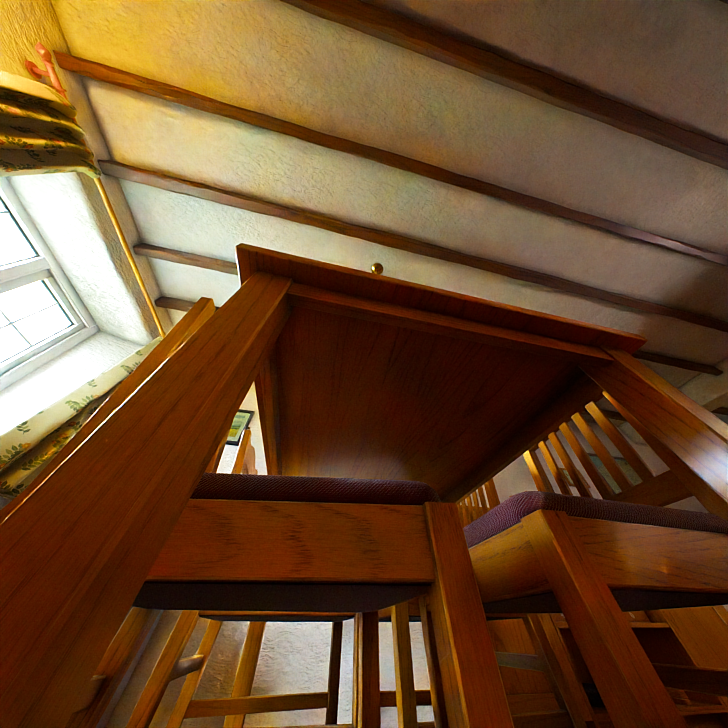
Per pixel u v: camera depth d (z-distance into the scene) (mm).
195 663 626
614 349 471
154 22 1126
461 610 185
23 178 1265
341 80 1245
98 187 1329
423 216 1653
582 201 1600
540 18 1123
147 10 1105
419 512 243
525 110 1321
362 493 254
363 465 810
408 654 514
